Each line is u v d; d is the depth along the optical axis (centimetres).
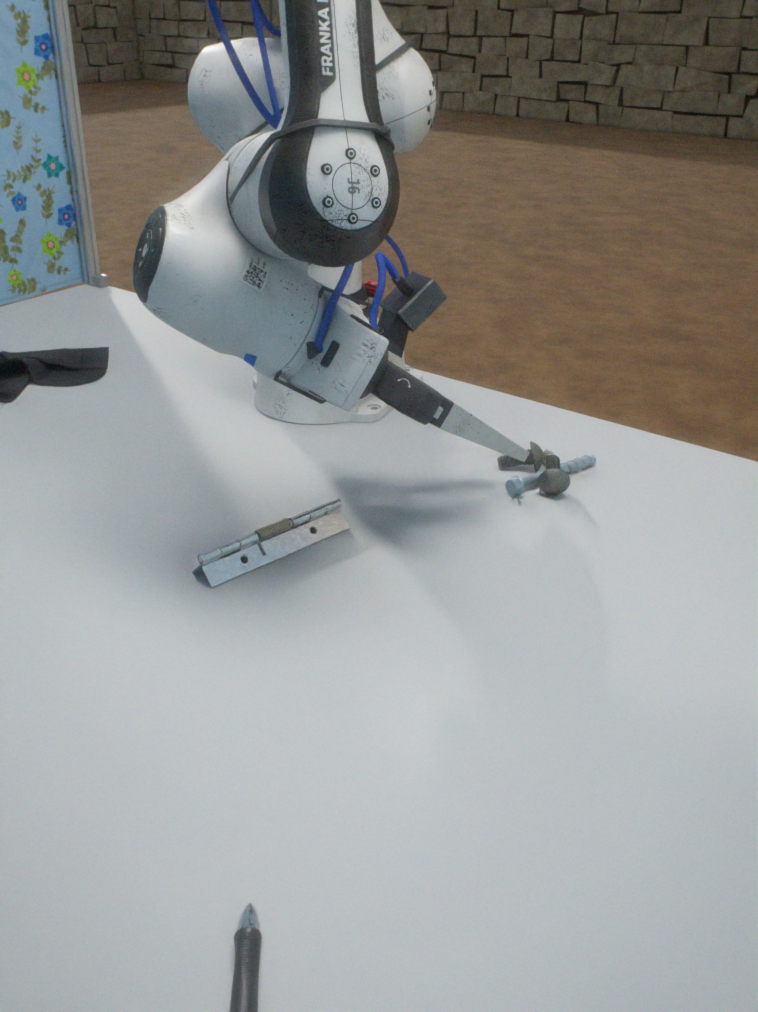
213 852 53.7
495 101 1040.5
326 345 73.0
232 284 69.2
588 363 355.7
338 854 53.7
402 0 1062.1
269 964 47.6
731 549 83.9
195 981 46.7
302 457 98.7
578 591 77.6
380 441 102.5
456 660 69.4
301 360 73.7
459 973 47.4
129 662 68.5
